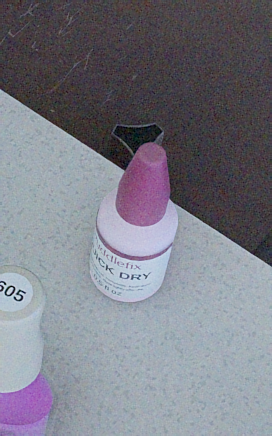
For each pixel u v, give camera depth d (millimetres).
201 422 390
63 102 847
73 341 401
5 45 870
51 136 448
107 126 841
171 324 409
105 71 869
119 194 376
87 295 411
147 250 384
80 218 429
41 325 403
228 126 857
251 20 923
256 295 420
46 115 839
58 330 402
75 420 385
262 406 396
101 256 395
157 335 406
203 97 867
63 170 440
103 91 858
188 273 422
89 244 423
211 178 829
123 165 824
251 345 409
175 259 424
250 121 862
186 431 388
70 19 893
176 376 398
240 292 420
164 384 396
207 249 428
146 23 903
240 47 903
